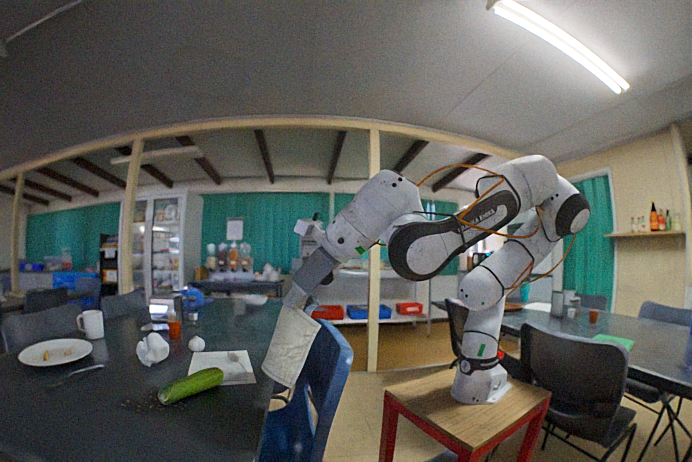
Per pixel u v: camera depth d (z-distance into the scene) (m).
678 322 0.658
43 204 2.972
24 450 0.140
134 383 0.455
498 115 1.868
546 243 0.553
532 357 0.785
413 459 1.145
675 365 0.336
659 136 1.091
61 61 0.703
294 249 3.862
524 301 1.699
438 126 2.284
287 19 1.001
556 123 1.710
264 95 1.797
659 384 0.323
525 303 1.619
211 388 0.512
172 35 0.927
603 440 0.455
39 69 0.646
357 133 2.635
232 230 3.621
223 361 0.677
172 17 0.791
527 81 1.294
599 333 0.762
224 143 2.673
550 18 0.687
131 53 0.940
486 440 0.486
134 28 0.760
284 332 0.580
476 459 0.481
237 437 0.355
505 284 0.616
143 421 0.334
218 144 2.675
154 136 1.991
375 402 1.811
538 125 1.845
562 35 0.712
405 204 0.478
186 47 1.066
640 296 1.516
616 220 1.797
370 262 2.331
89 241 3.299
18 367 0.317
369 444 1.306
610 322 0.886
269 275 3.239
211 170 3.272
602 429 0.462
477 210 0.404
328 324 0.846
